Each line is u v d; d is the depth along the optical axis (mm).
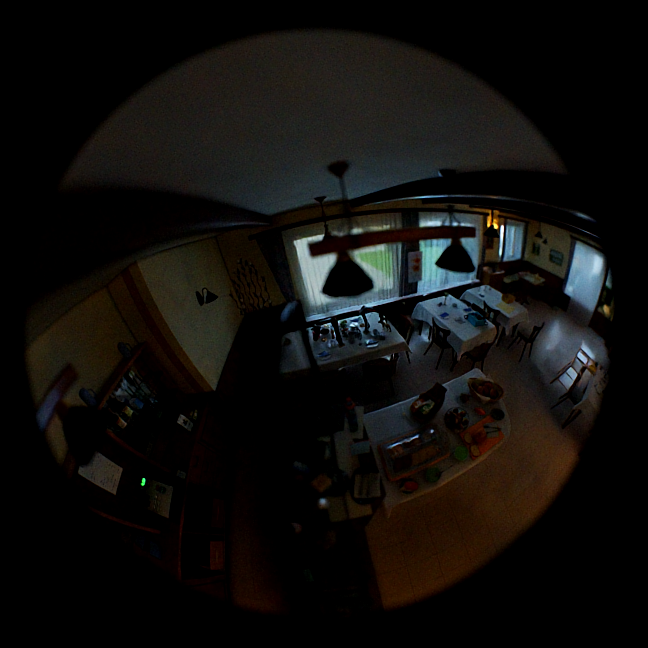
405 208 2631
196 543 689
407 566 503
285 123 231
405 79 82
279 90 120
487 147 221
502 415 1001
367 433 1436
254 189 743
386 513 816
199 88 61
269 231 2642
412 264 3216
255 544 940
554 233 1821
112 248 188
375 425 1484
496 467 1001
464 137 222
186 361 1629
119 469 590
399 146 398
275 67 67
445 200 2157
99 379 794
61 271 77
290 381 2532
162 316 1328
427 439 1139
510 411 1455
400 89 111
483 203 1458
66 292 318
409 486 898
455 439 1097
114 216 169
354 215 2659
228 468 1740
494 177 428
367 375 2375
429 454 1060
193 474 1160
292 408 2661
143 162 146
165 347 1503
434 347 3023
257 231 2812
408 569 464
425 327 3562
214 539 830
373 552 770
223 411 2120
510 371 1942
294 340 2915
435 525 816
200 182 396
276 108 169
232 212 920
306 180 832
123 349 1083
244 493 1542
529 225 2747
